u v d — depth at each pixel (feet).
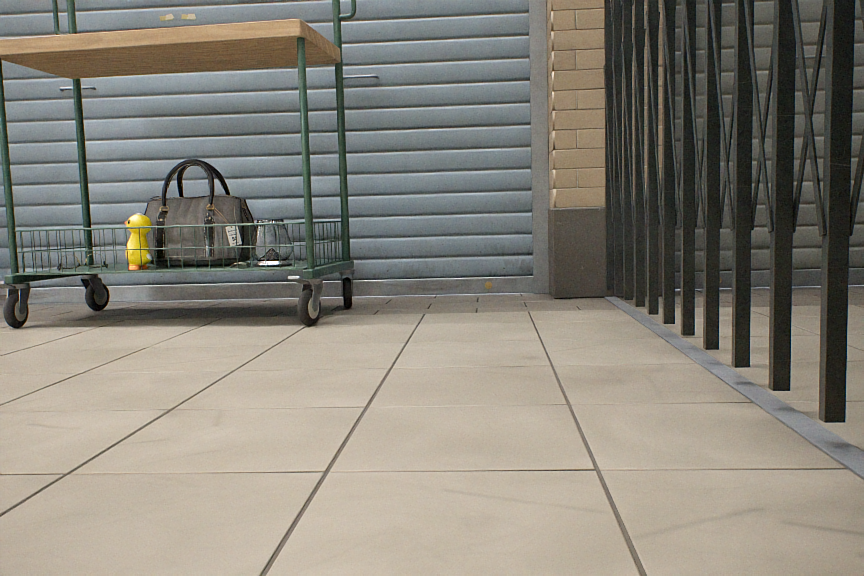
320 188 9.357
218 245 7.524
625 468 2.889
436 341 5.942
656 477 2.783
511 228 9.253
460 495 2.659
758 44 8.868
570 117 8.453
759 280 9.074
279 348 5.838
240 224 7.005
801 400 3.823
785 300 3.562
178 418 3.833
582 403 3.895
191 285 9.532
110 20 9.325
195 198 7.736
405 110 9.203
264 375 4.830
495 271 9.316
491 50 9.065
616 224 7.928
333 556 2.208
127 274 9.621
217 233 7.533
